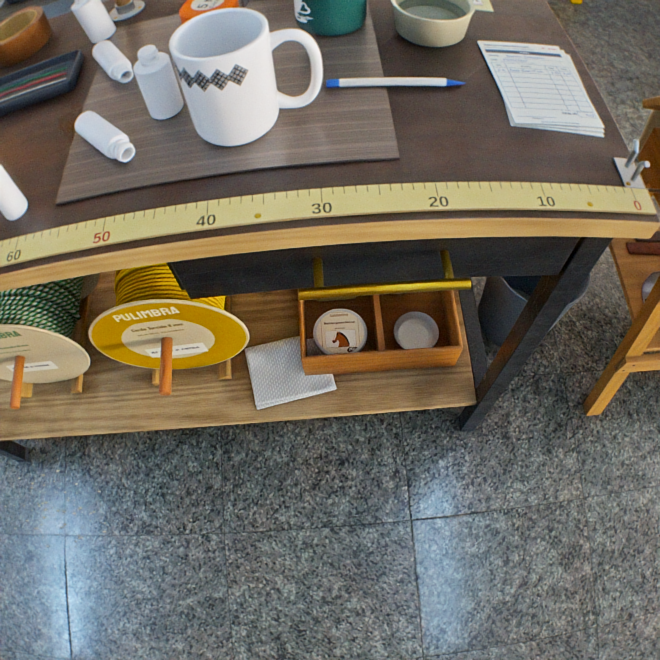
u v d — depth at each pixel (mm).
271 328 1153
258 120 459
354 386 1113
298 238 472
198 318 918
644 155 838
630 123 1621
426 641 1141
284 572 1193
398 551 1205
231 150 485
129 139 496
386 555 1203
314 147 484
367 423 1296
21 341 911
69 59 550
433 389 1109
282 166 478
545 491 1241
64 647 1125
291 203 462
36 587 1169
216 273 558
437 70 526
